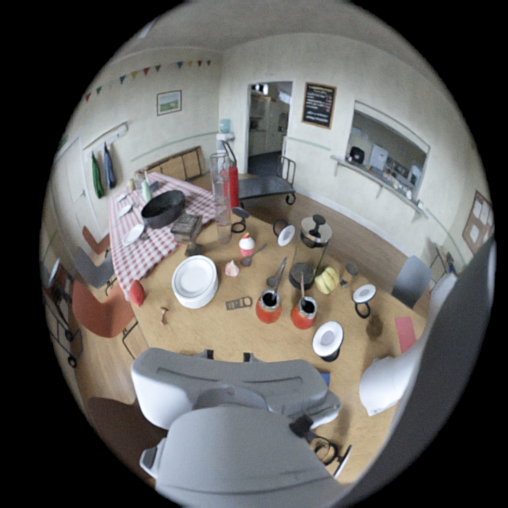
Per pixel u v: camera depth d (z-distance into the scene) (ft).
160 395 0.196
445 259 3.137
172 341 1.180
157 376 0.220
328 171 7.859
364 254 6.180
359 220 8.078
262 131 15.672
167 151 7.489
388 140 11.225
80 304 0.883
